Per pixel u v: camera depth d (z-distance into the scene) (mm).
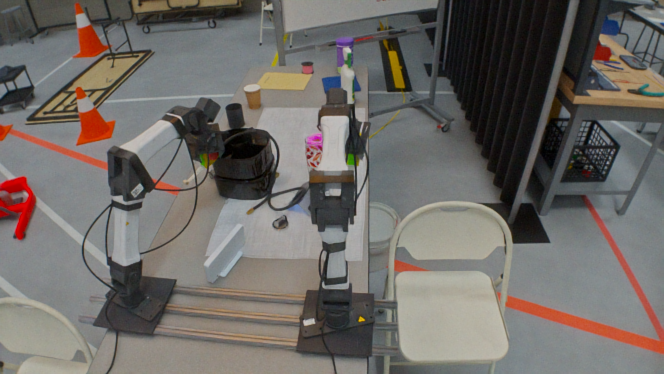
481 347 1333
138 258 1080
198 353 1046
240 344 1065
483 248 1441
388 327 1066
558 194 2331
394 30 2735
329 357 1028
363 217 1430
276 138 1862
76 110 3819
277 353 1042
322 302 1015
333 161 837
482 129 2940
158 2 5880
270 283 1223
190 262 1300
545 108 1892
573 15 1585
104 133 3457
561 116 3004
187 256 1320
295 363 1018
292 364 1016
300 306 1155
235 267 1277
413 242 1452
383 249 2026
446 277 1571
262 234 1386
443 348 1341
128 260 1050
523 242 2272
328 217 839
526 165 2131
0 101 4056
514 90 2338
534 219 2413
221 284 1226
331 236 875
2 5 6232
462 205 1377
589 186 2334
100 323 1091
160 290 1181
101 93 4151
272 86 2297
